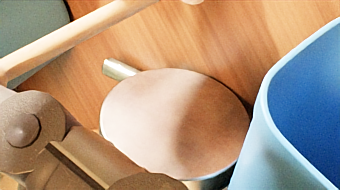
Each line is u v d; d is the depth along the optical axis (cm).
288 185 16.7
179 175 22.4
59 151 12.1
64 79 35.9
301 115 22.2
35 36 30.2
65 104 37.4
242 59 24.7
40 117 12.6
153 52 28.6
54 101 12.7
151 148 23.1
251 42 23.9
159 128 23.9
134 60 30.0
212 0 24.3
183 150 23.2
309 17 21.3
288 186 16.7
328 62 20.1
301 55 17.9
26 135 12.5
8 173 12.3
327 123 22.5
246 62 24.6
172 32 26.9
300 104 21.6
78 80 34.8
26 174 12.3
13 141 12.5
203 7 24.8
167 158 22.9
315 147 23.5
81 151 12.1
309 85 20.8
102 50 31.6
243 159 18.8
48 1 30.7
